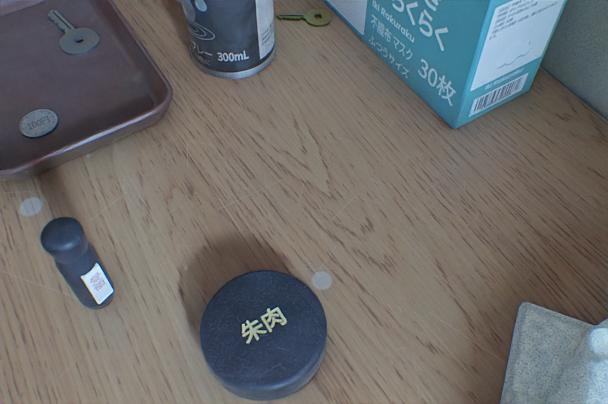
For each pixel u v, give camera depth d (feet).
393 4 1.200
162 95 1.210
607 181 1.137
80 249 0.840
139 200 1.102
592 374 0.822
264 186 1.123
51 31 1.351
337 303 0.983
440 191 1.120
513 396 0.868
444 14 1.077
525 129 1.213
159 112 1.165
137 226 1.068
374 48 1.336
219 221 1.076
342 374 0.913
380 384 0.905
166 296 0.988
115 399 0.888
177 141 1.187
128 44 1.302
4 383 0.901
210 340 0.884
